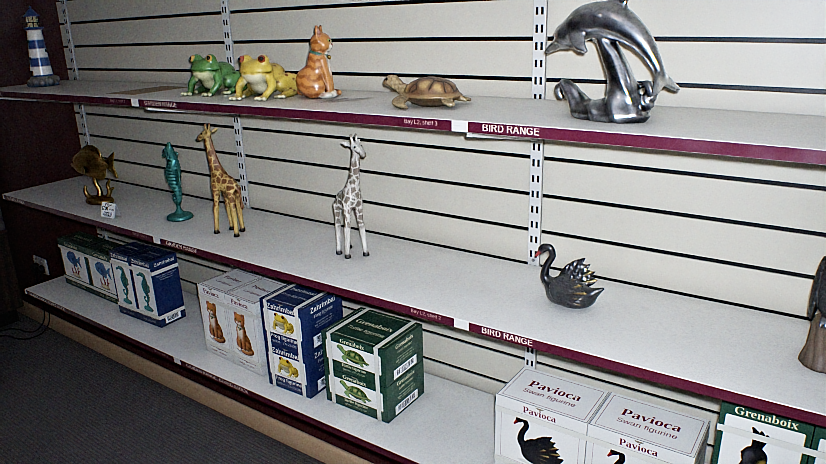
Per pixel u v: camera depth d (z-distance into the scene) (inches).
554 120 38.75
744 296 44.37
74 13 82.46
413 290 49.11
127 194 80.08
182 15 70.46
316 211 66.49
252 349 63.57
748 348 38.93
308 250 58.36
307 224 65.82
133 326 75.18
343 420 56.39
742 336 40.40
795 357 37.65
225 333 65.88
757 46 39.66
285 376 60.82
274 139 67.12
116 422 86.50
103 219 69.85
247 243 60.72
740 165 42.20
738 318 42.80
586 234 50.01
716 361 37.64
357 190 54.16
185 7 69.48
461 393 59.93
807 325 41.43
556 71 47.73
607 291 47.79
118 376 98.14
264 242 60.85
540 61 48.04
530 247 53.00
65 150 94.38
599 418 44.25
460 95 45.49
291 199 68.16
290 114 48.02
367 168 60.92
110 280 80.55
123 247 77.12
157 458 79.03
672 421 43.55
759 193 41.99
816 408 32.66
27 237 110.99
